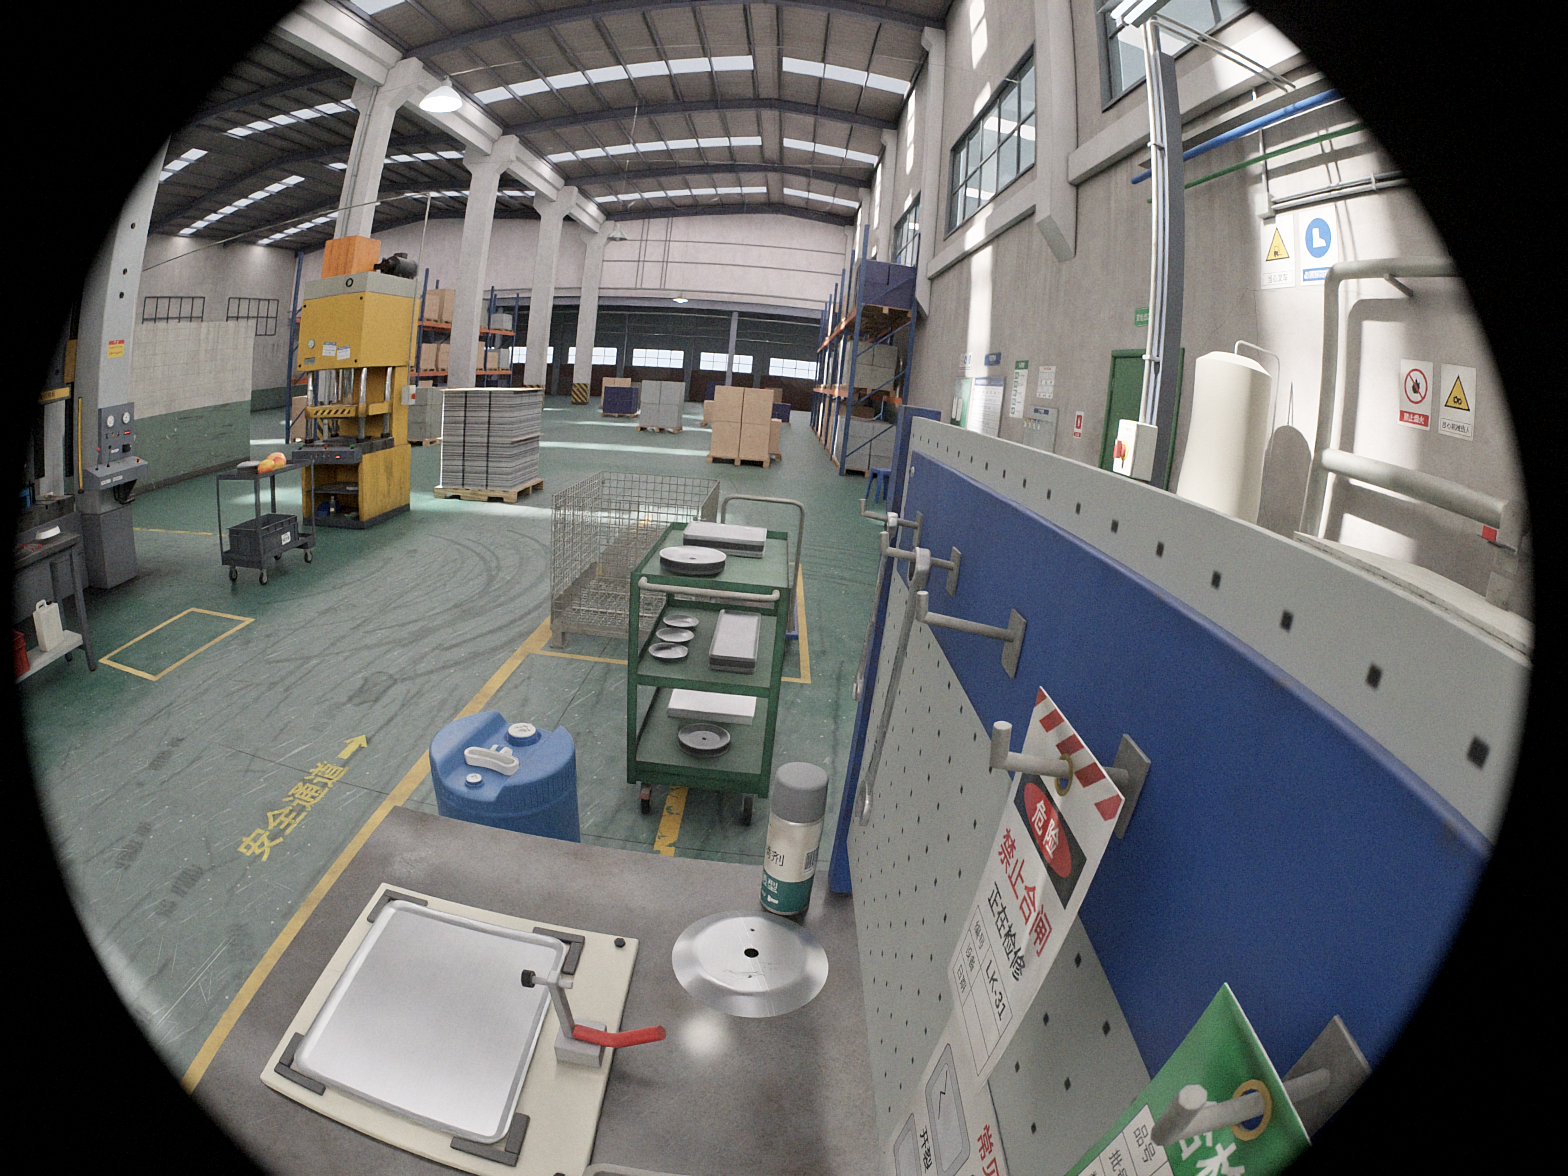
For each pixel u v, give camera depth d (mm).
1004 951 221
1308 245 2086
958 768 429
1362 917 86
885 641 748
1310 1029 88
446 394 7078
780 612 2129
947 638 466
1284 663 140
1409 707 92
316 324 5083
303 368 5210
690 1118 517
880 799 672
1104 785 175
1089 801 183
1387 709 99
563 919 769
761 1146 492
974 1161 248
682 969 714
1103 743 227
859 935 675
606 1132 485
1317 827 109
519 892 801
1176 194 1887
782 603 2120
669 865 904
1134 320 4034
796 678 3681
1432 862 70
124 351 3199
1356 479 1868
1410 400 1605
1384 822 88
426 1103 449
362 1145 383
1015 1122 228
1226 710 155
